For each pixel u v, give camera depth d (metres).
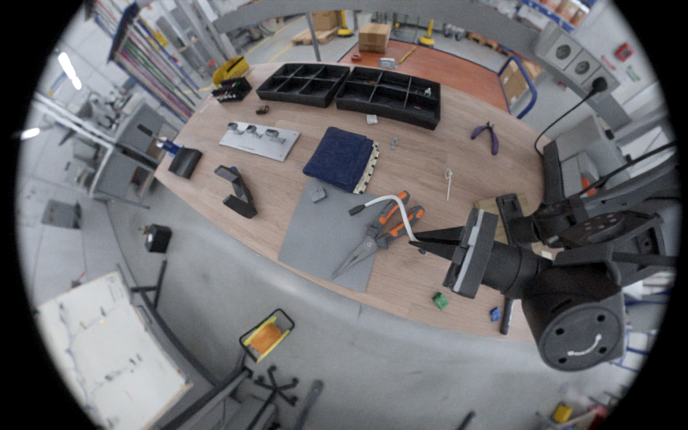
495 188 0.308
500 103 0.522
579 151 0.181
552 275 0.068
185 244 1.247
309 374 0.878
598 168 0.155
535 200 0.288
